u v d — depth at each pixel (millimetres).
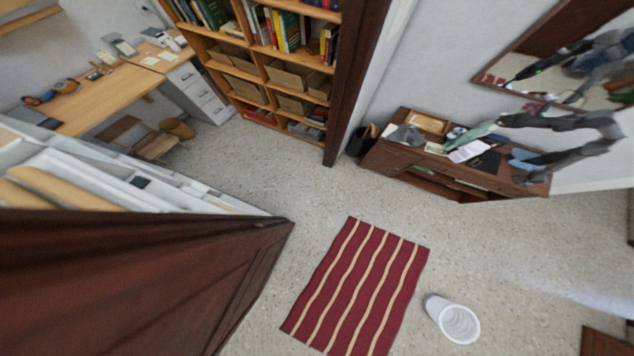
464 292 1553
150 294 231
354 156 2037
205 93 1725
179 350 407
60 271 145
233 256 467
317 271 1583
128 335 238
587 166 1202
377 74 1013
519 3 672
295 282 1555
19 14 949
